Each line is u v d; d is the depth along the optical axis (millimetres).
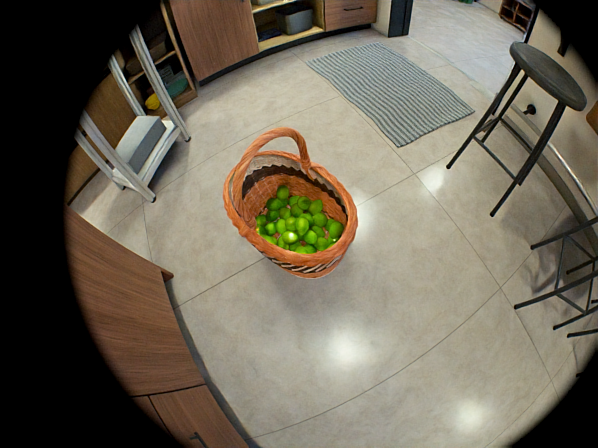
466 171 1104
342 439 637
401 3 1379
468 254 938
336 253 652
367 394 723
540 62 497
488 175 1099
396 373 755
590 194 855
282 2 1176
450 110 1274
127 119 1070
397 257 937
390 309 856
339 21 1499
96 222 979
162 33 1028
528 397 644
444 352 781
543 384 658
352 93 1307
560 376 655
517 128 1167
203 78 1321
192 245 945
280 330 820
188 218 997
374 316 846
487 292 870
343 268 920
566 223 992
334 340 810
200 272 898
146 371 387
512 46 530
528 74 502
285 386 730
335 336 816
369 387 735
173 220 992
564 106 596
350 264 926
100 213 1005
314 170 748
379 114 1237
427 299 869
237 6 1017
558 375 660
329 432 651
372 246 955
